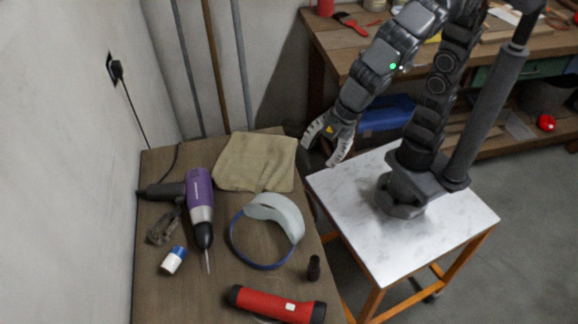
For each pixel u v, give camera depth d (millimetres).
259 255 790
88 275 562
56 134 541
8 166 404
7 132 412
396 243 957
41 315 411
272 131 1074
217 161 967
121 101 929
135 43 1198
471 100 2040
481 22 585
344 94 503
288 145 995
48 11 570
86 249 574
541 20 1455
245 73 1520
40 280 426
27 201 432
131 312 717
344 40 1333
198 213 806
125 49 1053
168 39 1533
